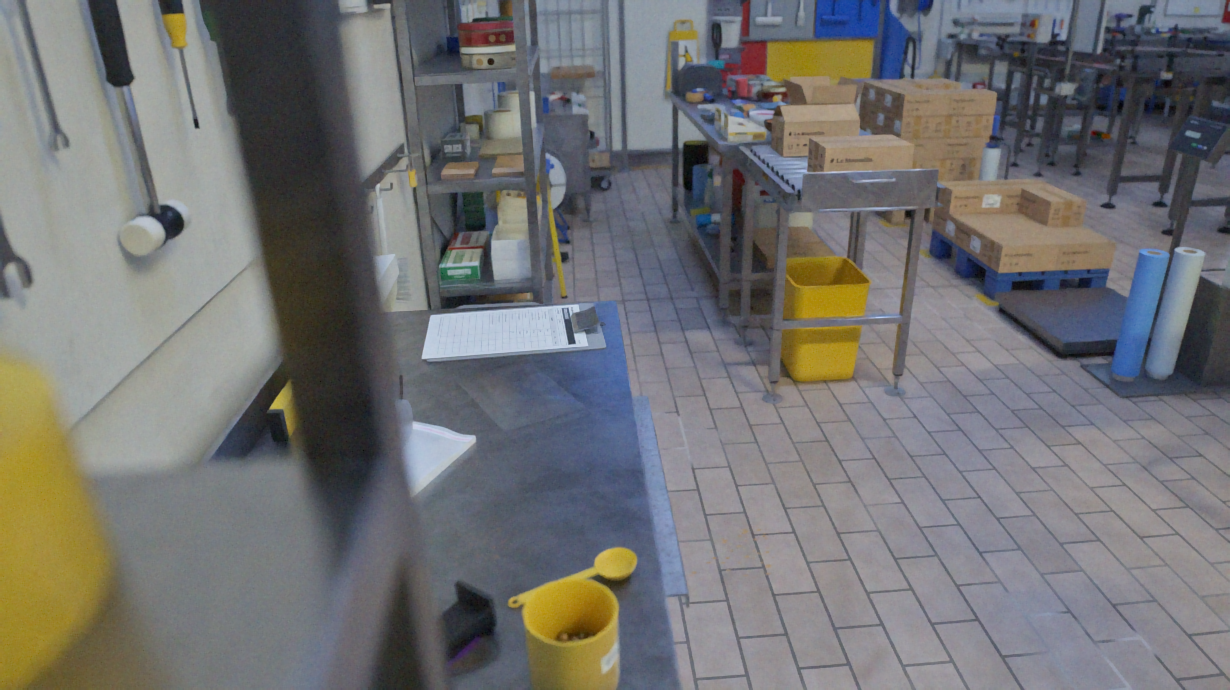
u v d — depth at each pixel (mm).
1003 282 3953
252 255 1245
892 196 2654
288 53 207
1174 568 2156
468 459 1120
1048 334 3419
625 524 974
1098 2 6276
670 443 2852
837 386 3208
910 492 2535
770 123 3489
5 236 650
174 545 219
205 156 1094
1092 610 2028
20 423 181
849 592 2131
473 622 790
